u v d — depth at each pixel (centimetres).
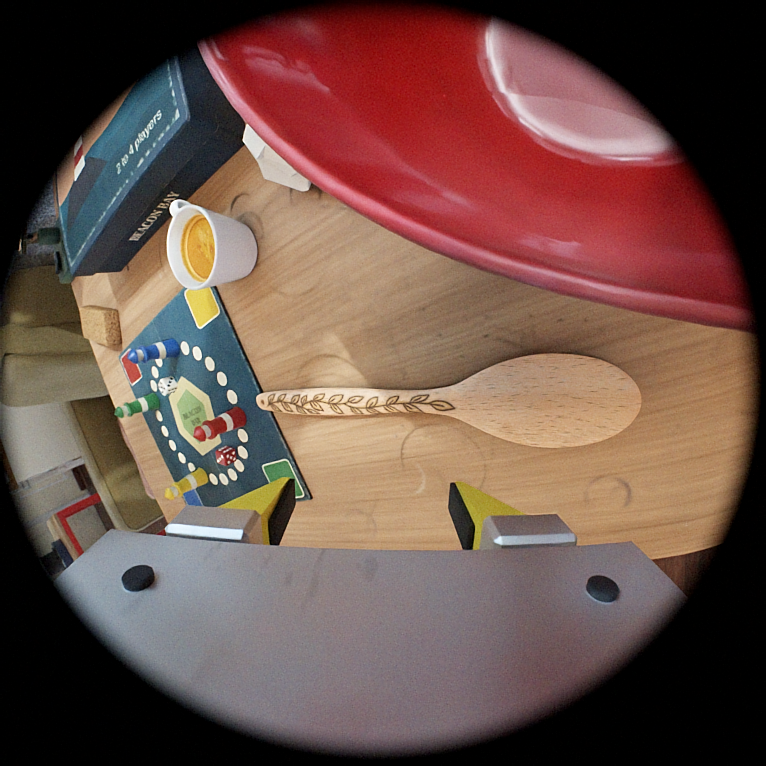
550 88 15.2
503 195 12.4
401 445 26.2
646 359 17.3
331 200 23.4
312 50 10.8
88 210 28.7
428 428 24.7
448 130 14.7
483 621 5.2
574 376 18.5
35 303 61.5
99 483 107.7
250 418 33.1
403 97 13.7
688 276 6.1
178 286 33.8
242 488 37.0
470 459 23.8
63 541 122.6
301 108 9.1
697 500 17.4
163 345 34.4
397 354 24.3
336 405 26.1
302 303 27.0
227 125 23.1
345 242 23.8
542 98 15.6
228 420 31.7
